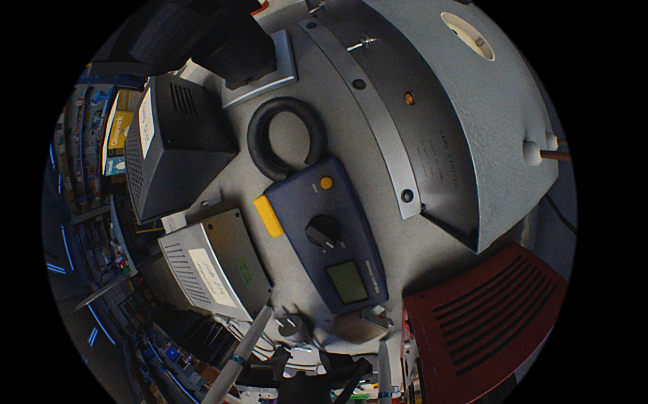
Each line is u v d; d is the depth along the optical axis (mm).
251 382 102
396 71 53
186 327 1553
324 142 102
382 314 142
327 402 65
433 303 100
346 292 122
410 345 108
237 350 111
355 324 127
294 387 84
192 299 152
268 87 105
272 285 175
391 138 102
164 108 60
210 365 862
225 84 99
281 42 84
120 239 645
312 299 167
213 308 138
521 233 69
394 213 121
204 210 170
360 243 106
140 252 1420
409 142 90
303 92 109
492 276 71
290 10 69
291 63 92
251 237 162
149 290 3168
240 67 76
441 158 59
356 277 116
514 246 66
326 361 142
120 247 731
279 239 154
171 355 1246
